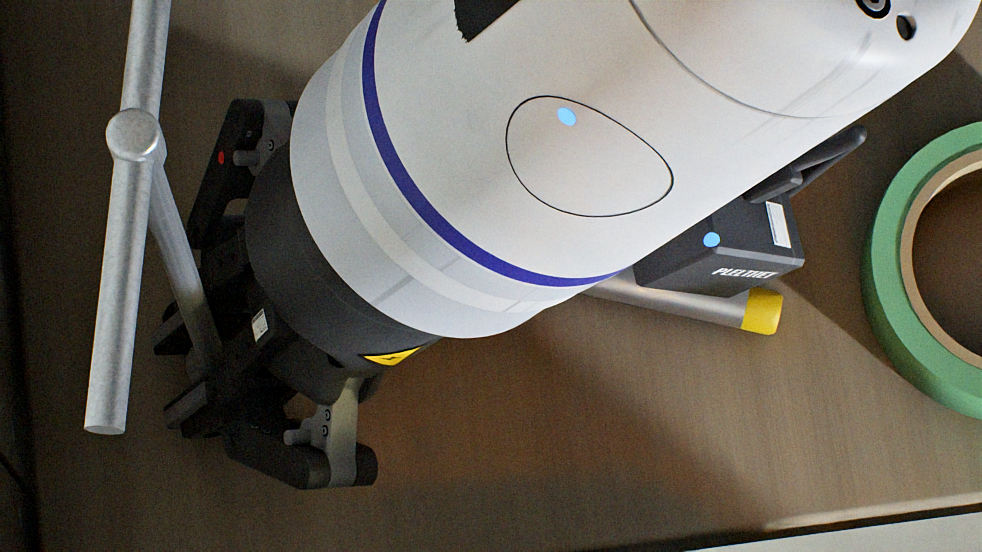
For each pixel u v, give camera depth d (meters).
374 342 0.724
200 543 0.849
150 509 0.852
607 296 0.866
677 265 0.726
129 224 0.620
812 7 0.541
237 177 0.803
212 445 0.859
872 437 0.862
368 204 0.657
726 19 0.542
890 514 0.862
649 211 0.613
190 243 0.823
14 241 0.879
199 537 0.849
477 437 0.861
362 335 0.721
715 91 0.561
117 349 0.611
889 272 0.854
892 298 0.852
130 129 0.623
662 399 0.865
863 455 0.860
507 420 0.862
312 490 0.854
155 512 0.852
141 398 0.863
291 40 0.902
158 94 0.633
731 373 0.868
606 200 0.608
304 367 0.759
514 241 0.634
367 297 0.684
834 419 0.864
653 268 0.732
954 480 0.858
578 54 0.574
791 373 0.868
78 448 0.858
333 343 0.728
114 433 0.613
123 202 0.621
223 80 0.897
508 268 0.646
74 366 0.866
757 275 0.750
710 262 0.726
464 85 0.608
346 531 0.851
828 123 0.576
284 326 0.758
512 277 0.650
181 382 0.865
